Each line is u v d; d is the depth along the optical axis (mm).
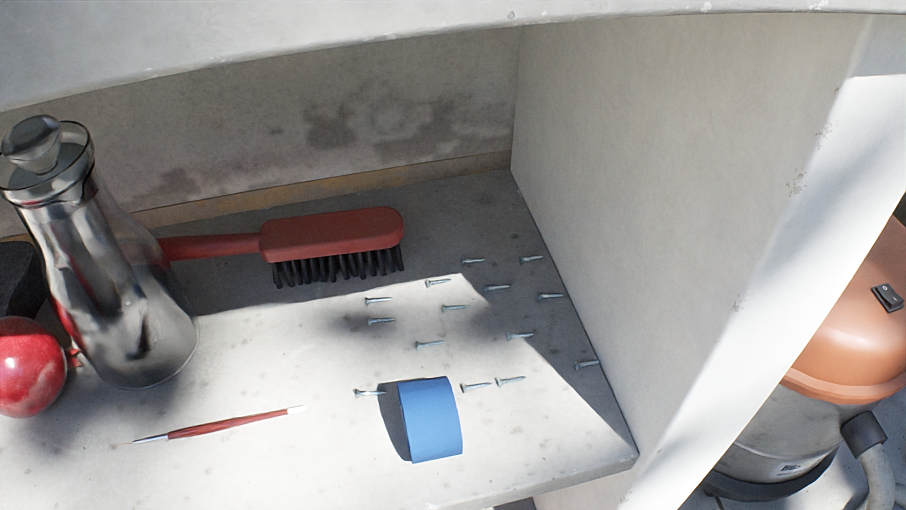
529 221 651
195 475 458
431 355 538
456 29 132
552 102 539
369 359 535
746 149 286
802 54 233
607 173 454
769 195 275
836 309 588
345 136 695
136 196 680
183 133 639
